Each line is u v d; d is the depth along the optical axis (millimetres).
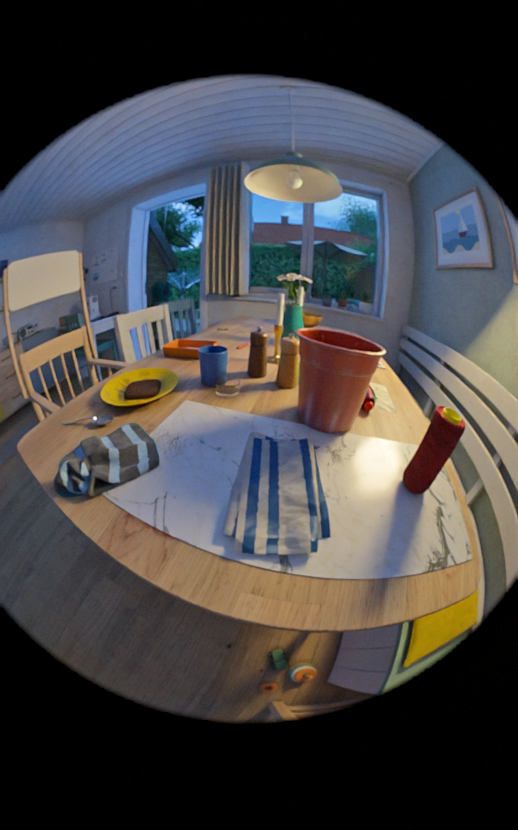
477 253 327
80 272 601
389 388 569
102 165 559
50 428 321
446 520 176
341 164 811
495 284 286
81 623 252
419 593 100
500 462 295
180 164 982
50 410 409
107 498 223
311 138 558
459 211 291
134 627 364
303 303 1567
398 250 1092
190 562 172
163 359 679
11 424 1241
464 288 541
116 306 2111
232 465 302
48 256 409
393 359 1533
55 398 1793
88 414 383
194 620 470
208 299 1797
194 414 410
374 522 209
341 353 288
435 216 547
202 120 374
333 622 106
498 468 305
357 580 145
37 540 511
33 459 237
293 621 114
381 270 1336
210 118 362
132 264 1859
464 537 134
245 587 151
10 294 300
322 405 349
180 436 351
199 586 148
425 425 397
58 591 336
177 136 523
